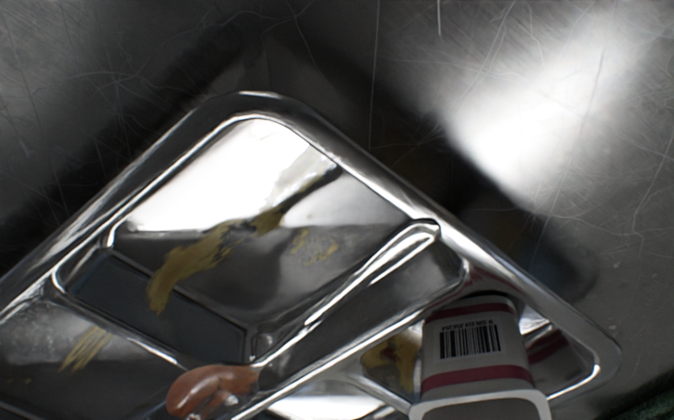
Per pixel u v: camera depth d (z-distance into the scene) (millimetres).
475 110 358
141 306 426
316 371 442
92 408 525
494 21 327
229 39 335
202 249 421
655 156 374
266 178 387
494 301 432
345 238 414
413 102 355
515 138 368
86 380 504
